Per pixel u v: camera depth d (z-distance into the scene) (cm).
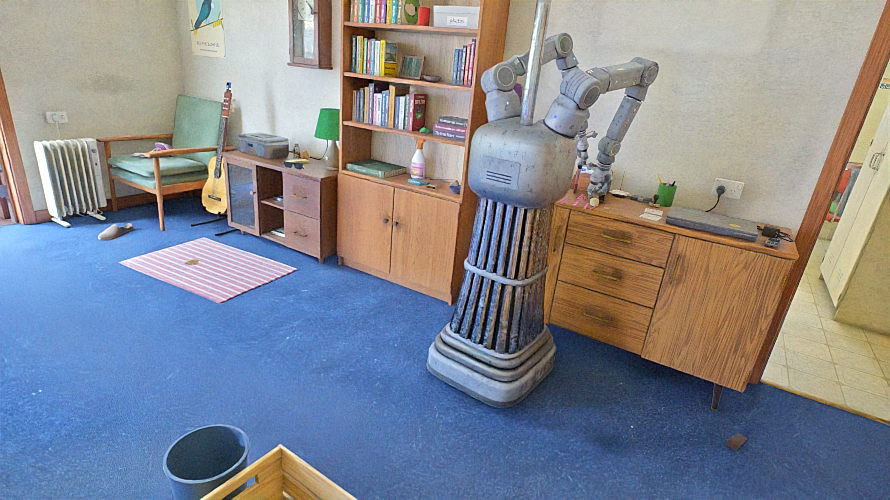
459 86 246.7
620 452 187.5
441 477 168.3
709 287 197.9
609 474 176.6
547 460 180.2
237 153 339.0
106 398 189.4
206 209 369.6
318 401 198.9
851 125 193.9
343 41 276.2
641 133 236.4
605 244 215.4
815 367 260.1
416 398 206.3
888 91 476.1
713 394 215.3
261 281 293.4
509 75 189.8
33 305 246.8
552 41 198.7
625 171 245.1
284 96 354.6
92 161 351.6
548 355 222.2
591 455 184.6
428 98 289.7
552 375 231.1
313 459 170.5
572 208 218.6
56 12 326.9
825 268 369.0
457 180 290.7
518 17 251.8
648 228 204.0
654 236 203.6
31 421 175.0
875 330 307.2
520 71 193.4
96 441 169.2
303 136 355.7
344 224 312.3
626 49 229.7
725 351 201.5
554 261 230.5
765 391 234.9
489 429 192.8
